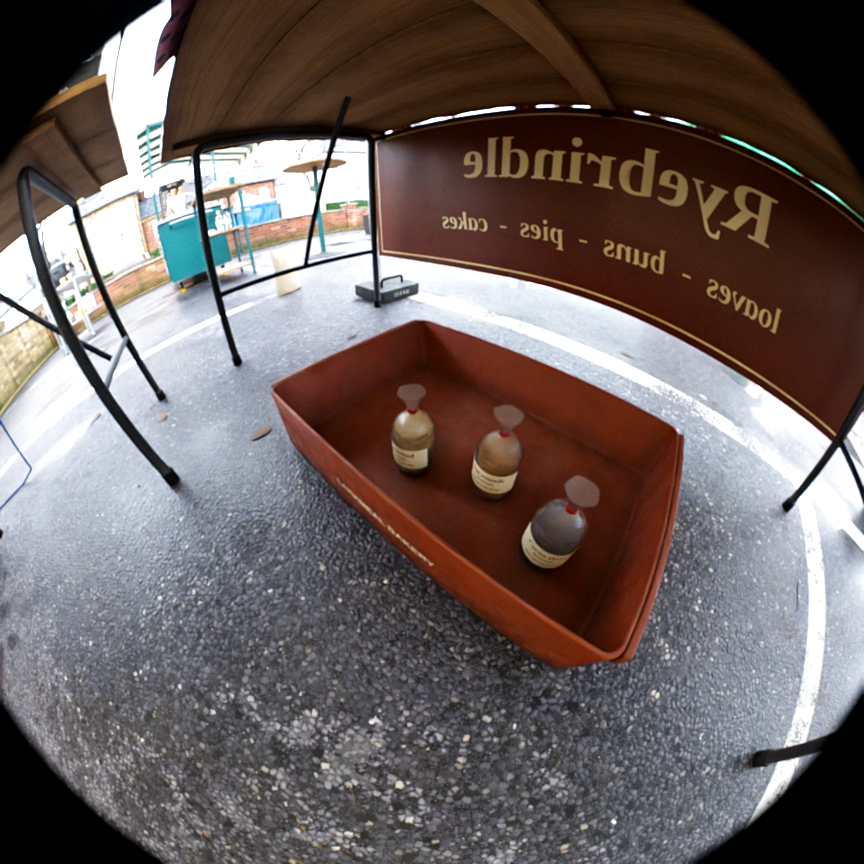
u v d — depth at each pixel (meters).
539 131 0.430
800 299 0.217
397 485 0.460
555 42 0.119
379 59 0.217
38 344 1.873
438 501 0.437
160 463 0.413
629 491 0.435
